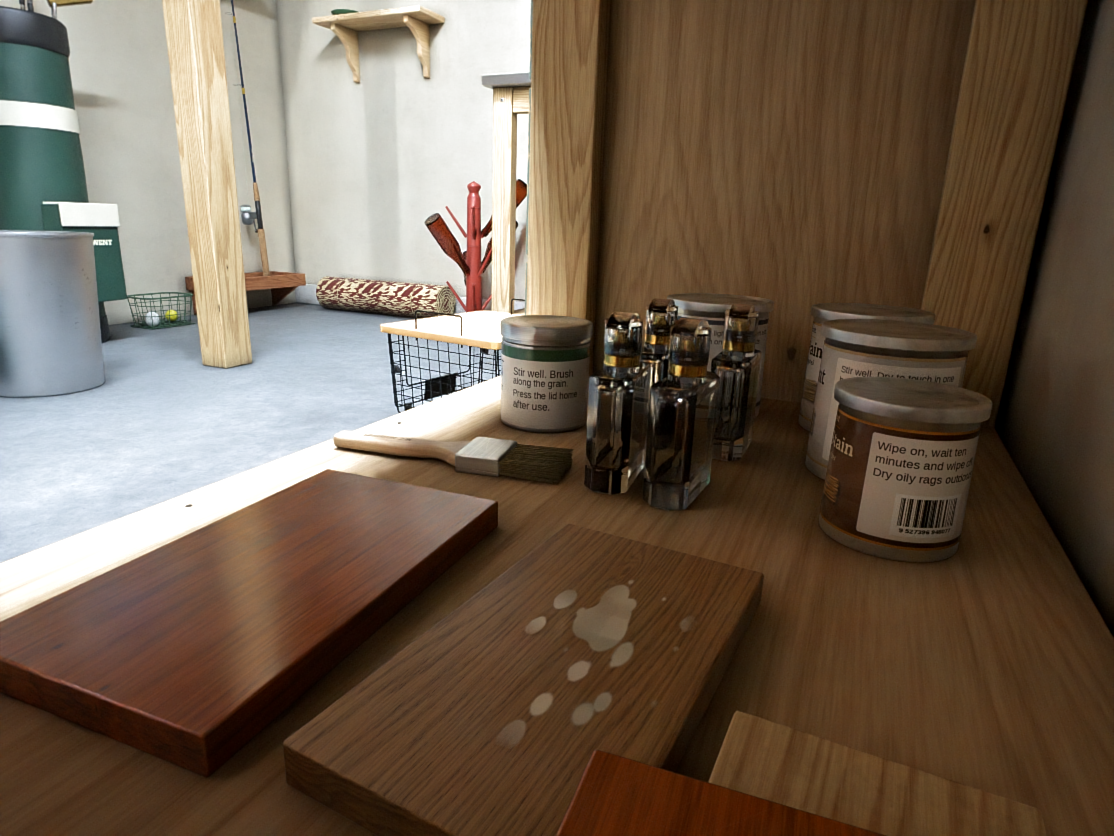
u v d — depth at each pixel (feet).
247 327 6.095
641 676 0.935
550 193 2.936
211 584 1.133
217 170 5.601
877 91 2.461
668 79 2.746
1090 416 1.598
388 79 9.027
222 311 5.836
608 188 2.952
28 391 4.859
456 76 8.617
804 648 1.116
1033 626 1.200
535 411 2.184
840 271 2.650
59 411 4.570
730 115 2.682
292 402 4.963
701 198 2.801
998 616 1.228
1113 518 1.371
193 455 3.825
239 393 5.165
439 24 8.548
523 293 8.943
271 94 9.613
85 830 0.750
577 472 1.872
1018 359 2.431
